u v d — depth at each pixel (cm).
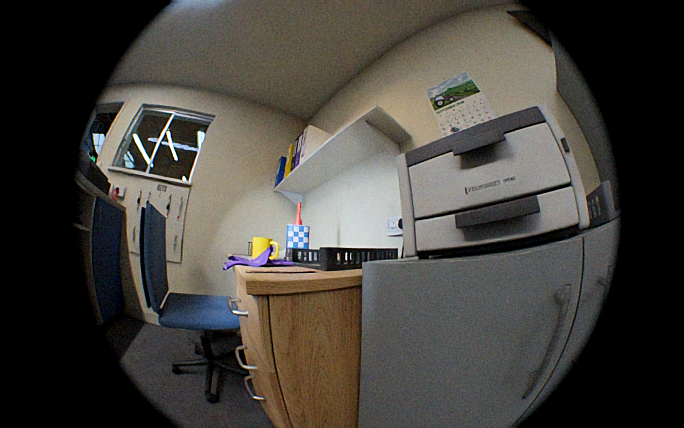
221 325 46.7
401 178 35.7
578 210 7.4
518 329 10.3
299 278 28.4
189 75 83.6
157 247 41.9
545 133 11.7
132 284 48.2
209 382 31.0
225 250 119.6
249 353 33.8
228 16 42.4
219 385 36.8
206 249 108.4
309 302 28.6
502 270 15.0
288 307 25.8
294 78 132.2
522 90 31.4
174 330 63.7
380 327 27.7
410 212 32.9
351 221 106.1
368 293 31.7
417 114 77.9
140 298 50.9
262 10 50.2
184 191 99.9
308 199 156.0
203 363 42.1
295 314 26.3
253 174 147.6
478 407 7.2
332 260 44.9
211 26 43.5
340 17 70.1
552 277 8.6
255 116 154.4
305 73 127.8
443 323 19.4
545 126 11.4
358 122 71.2
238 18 49.3
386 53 102.9
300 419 17.3
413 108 80.1
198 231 106.2
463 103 56.9
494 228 19.7
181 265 90.0
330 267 44.2
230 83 118.5
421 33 73.8
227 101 131.8
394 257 63.5
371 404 22.4
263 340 21.3
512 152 17.6
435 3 41.2
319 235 131.9
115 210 38.6
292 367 22.5
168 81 72.5
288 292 25.6
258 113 157.0
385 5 55.5
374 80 109.9
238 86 126.0
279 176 150.0
